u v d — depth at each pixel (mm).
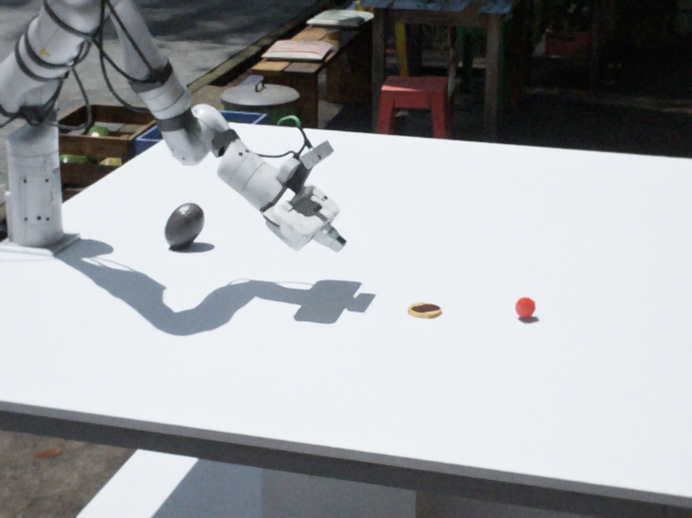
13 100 2439
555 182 3000
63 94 7178
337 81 7292
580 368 2103
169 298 2361
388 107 5721
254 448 1916
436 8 5969
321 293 2386
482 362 2122
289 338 2204
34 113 2484
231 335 2214
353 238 2653
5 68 2418
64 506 3437
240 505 2990
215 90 7291
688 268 2509
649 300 2363
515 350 2165
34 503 3450
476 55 8170
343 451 1867
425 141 3306
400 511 2833
